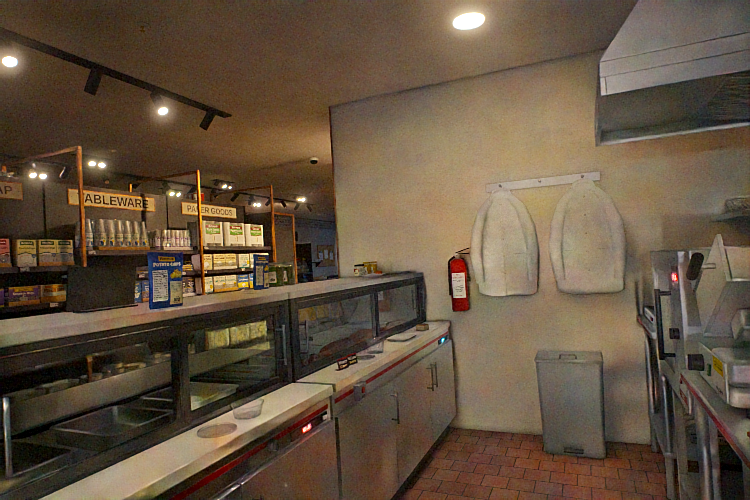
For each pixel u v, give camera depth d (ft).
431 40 10.092
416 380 9.686
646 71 5.782
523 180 11.745
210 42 9.601
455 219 12.470
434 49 10.537
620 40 5.892
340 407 6.871
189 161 19.836
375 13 8.855
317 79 11.852
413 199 12.929
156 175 22.264
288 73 11.377
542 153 11.606
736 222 9.574
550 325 11.548
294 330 6.975
